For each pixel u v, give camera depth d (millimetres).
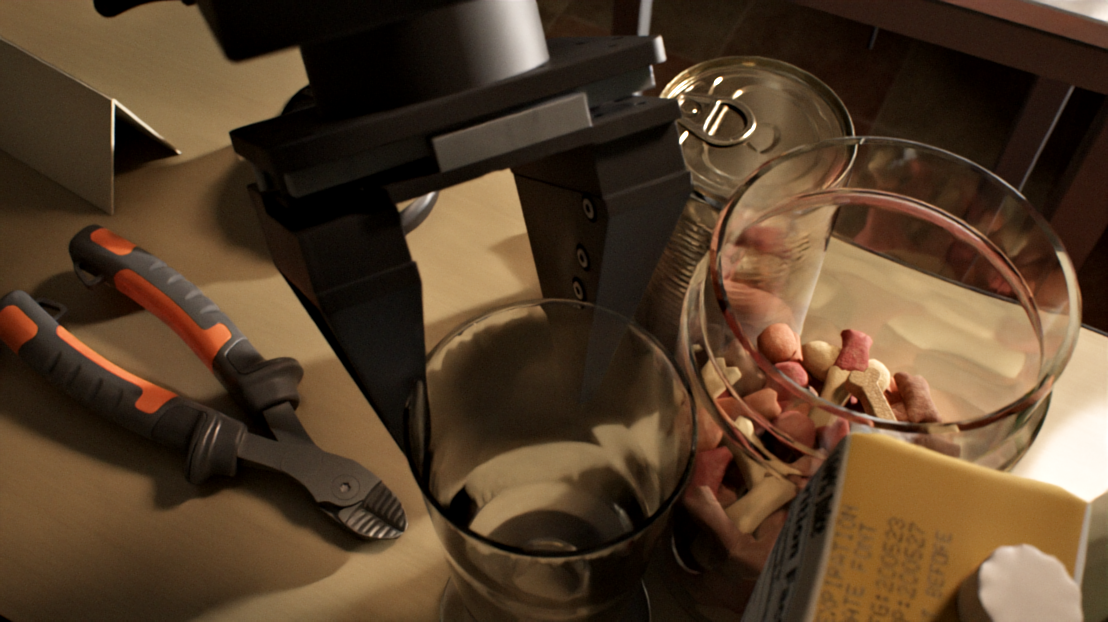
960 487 249
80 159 530
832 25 2175
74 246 490
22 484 459
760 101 432
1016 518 246
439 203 541
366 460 466
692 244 427
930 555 241
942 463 253
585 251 319
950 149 2002
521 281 516
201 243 527
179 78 586
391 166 277
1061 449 471
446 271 519
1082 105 2065
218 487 459
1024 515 246
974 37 617
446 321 504
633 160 298
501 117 281
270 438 471
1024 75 2106
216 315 478
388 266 280
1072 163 677
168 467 464
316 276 273
